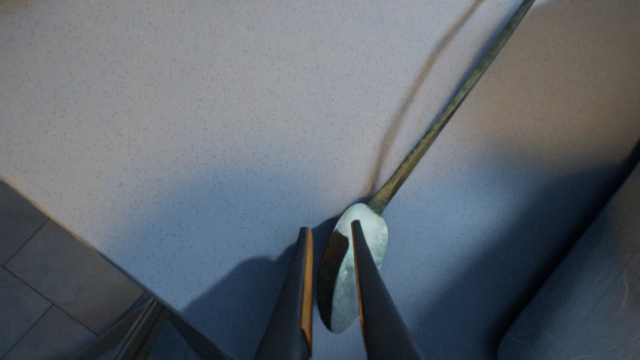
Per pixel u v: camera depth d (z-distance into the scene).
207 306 0.199
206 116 0.196
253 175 0.201
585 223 0.240
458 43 0.220
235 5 0.197
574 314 0.192
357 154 0.211
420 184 0.219
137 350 0.675
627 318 0.171
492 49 0.201
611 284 0.188
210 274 0.199
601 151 0.241
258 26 0.199
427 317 0.222
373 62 0.211
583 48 0.236
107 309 1.047
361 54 0.210
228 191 0.199
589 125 0.238
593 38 0.237
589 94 0.238
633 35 0.242
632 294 0.177
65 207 0.185
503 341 0.213
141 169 0.191
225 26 0.196
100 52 0.186
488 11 0.223
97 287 1.041
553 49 0.232
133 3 0.188
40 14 0.181
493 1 0.224
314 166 0.207
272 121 0.202
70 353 1.034
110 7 0.186
